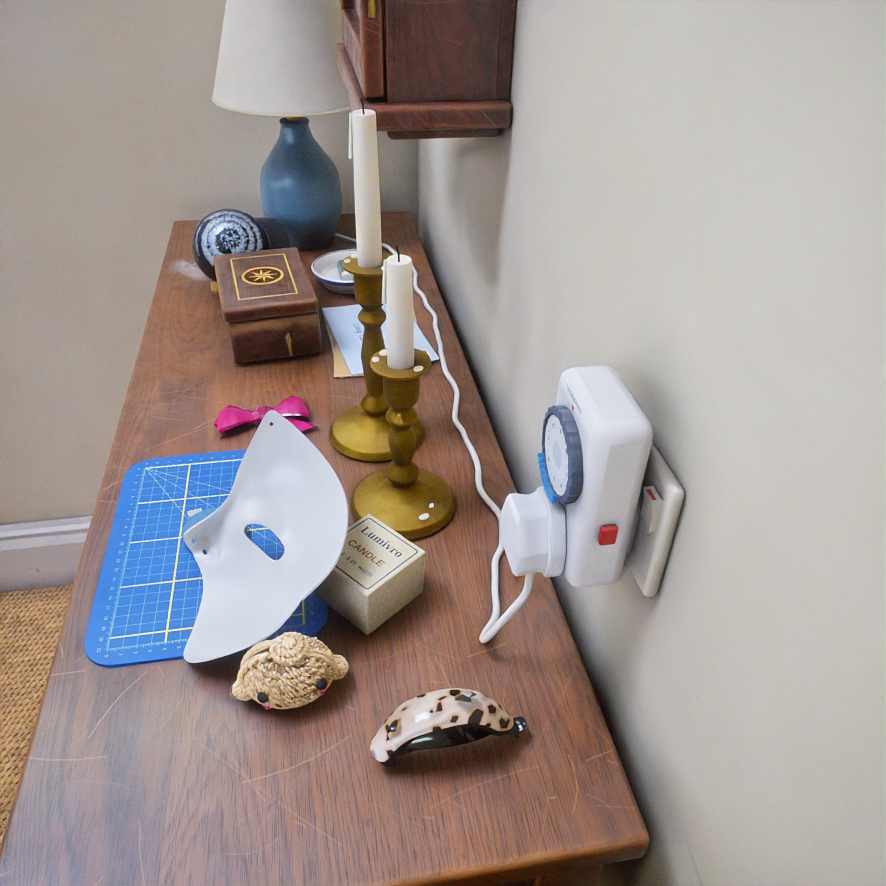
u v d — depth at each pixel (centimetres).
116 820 45.7
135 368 86.1
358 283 66.0
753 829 37.8
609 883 61.0
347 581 55.1
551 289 61.9
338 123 120.7
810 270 29.6
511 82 67.9
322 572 52.8
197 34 110.0
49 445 146.1
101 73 110.8
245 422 76.6
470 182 88.3
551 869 45.3
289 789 47.4
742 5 32.4
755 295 33.4
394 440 63.3
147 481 70.1
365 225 62.9
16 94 110.4
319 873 43.5
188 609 58.3
